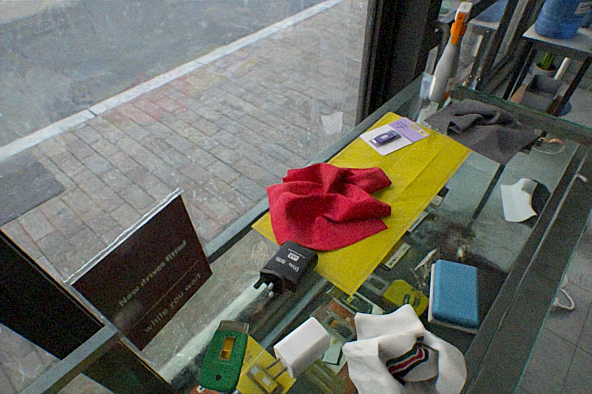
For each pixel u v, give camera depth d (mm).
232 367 467
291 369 430
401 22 1052
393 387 403
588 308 1515
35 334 636
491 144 773
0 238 511
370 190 671
